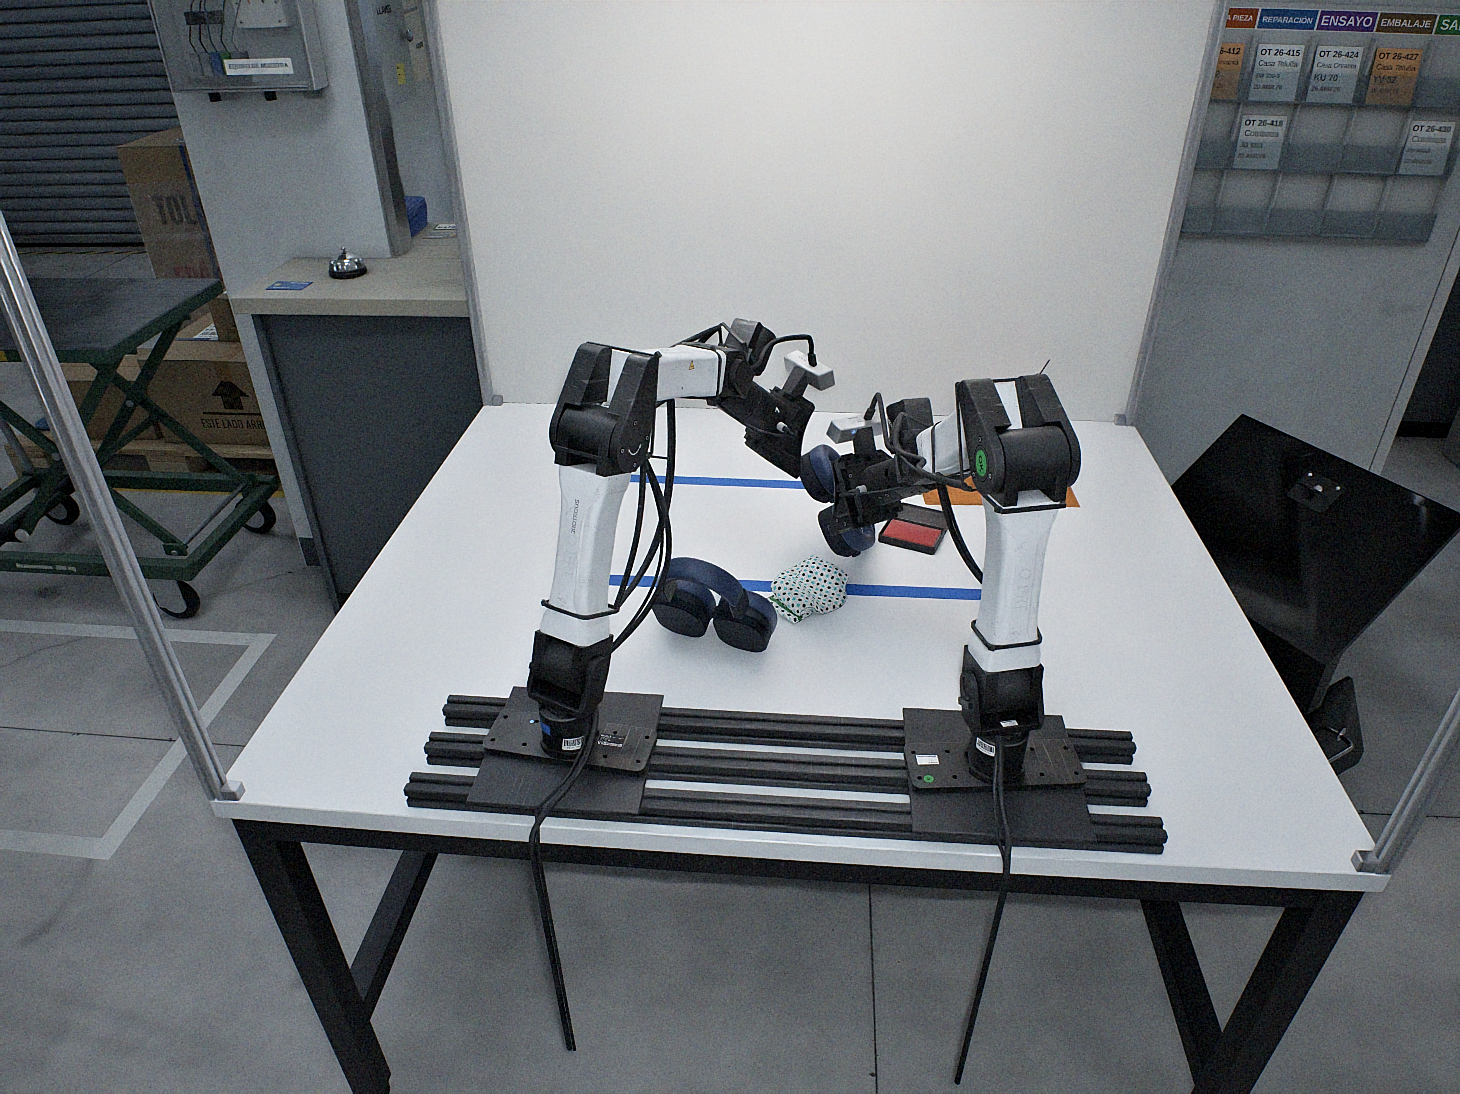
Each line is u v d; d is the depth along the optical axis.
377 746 1.208
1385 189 2.010
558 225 1.849
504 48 1.686
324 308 2.076
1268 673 1.307
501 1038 1.631
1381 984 1.685
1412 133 1.949
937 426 1.123
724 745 1.206
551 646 1.092
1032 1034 1.626
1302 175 2.020
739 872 1.129
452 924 1.821
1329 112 1.949
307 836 1.168
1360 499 1.883
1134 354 1.883
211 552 2.611
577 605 1.062
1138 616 1.417
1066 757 1.118
